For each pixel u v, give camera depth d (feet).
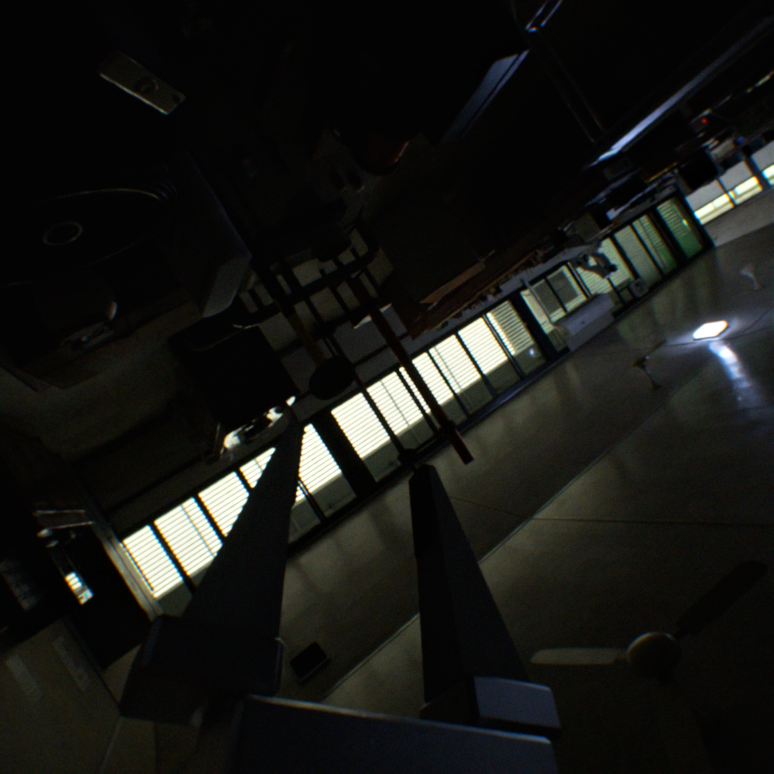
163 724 15.814
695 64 6.595
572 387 25.087
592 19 11.000
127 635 15.144
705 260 34.251
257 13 1.661
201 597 0.379
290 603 19.002
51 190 1.415
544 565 13.114
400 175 12.863
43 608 11.270
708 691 7.086
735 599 6.791
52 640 12.735
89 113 1.634
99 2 1.052
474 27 1.705
